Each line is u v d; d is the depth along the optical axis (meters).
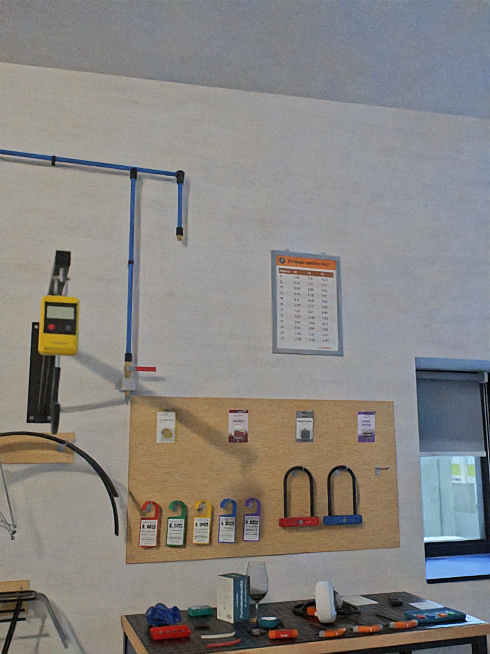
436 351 3.116
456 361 3.251
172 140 2.864
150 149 2.823
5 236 2.565
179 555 2.559
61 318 1.479
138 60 2.727
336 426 2.869
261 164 2.985
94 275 2.652
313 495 2.780
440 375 3.560
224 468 2.676
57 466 2.482
